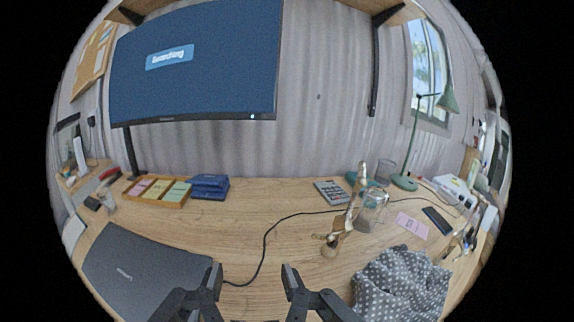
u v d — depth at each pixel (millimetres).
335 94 481
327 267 214
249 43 246
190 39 220
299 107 489
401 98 492
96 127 359
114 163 453
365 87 465
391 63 429
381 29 374
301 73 445
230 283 170
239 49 249
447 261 118
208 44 234
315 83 456
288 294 88
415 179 547
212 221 308
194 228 277
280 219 337
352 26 367
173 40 211
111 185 329
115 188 323
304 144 527
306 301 70
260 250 250
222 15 208
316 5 330
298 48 408
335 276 193
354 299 135
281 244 267
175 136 473
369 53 418
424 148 626
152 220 263
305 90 460
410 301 88
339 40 403
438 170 750
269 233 293
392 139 566
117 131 412
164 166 507
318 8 340
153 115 272
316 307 72
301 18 363
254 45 249
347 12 341
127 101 240
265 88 288
